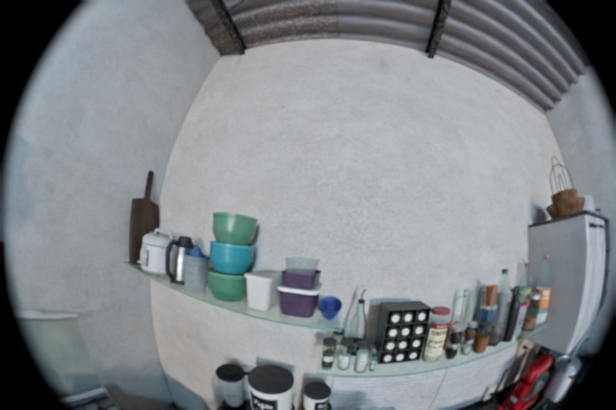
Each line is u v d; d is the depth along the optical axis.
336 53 1.003
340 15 0.819
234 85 1.080
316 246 0.771
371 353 0.475
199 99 1.130
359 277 0.720
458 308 0.610
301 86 0.964
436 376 0.540
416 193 0.746
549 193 0.556
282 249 0.790
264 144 0.910
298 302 0.545
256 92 1.015
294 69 1.015
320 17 0.859
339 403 0.589
